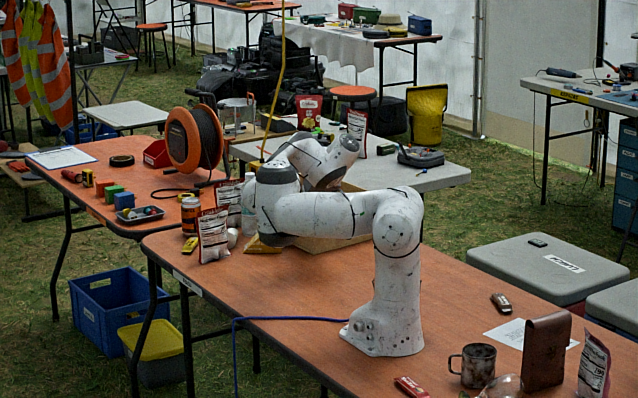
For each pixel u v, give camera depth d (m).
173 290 4.713
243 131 4.496
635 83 5.612
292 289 2.844
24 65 5.865
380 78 7.104
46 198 6.065
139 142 4.401
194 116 3.753
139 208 3.474
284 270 2.980
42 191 6.202
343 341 2.526
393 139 7.296
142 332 3.590
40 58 5.555
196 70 9.921
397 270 2.379
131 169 4.002
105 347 4.050
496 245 3.353
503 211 5.751
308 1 8.891
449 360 2.297
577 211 5.737
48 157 4.179
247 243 3.156
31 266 4.977
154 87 9.104
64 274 4.901
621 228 5.365
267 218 2.490
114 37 11.147
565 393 2.241
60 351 4.096
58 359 4.026
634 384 2.265
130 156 4.095
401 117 7.360
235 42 10.170
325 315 2.676
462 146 7.049
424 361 2.415
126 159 4.116
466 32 7.203
